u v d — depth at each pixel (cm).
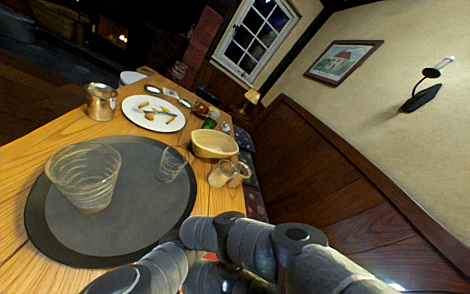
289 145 105.5
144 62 189.2
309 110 107.1
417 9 60.3
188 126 64.0
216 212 40.6
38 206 17.5
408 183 45.4
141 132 43.9
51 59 108.9
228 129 82.8
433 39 51.1
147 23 173.6
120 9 156.2
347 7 110.3
